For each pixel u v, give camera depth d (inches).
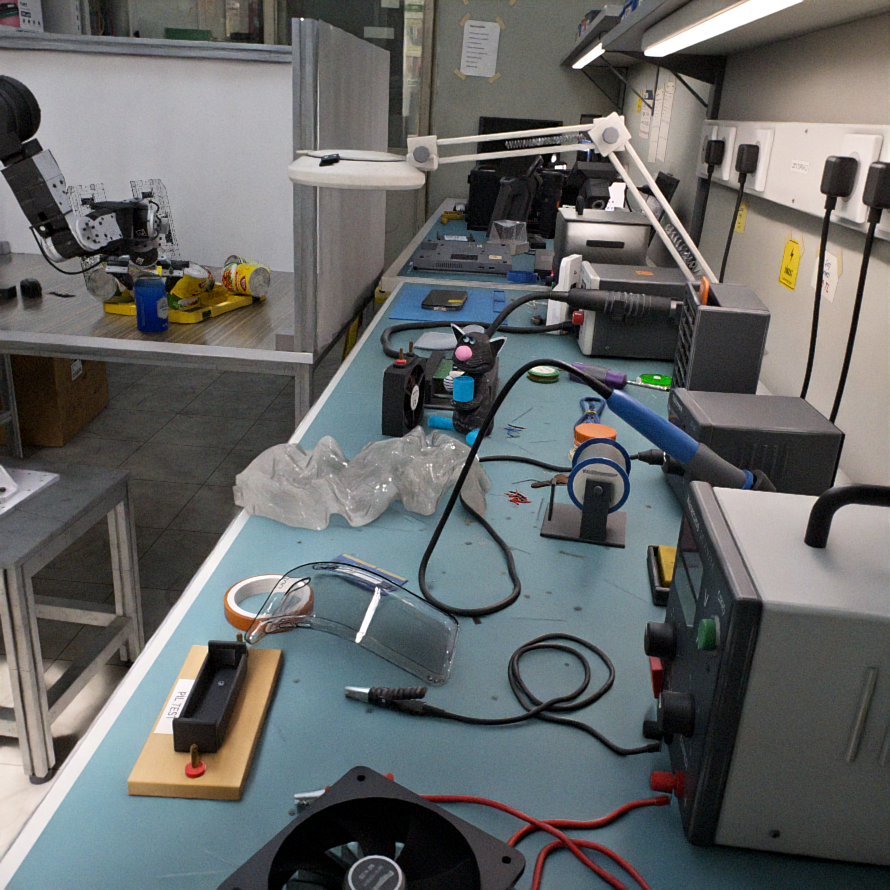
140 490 111.25
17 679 60.16
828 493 17.29
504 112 146.15
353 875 13.69
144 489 111.59
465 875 14.09
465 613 25.19
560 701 21.53
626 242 63.04
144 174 102.14
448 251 85.37
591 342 52.69
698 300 37.04
